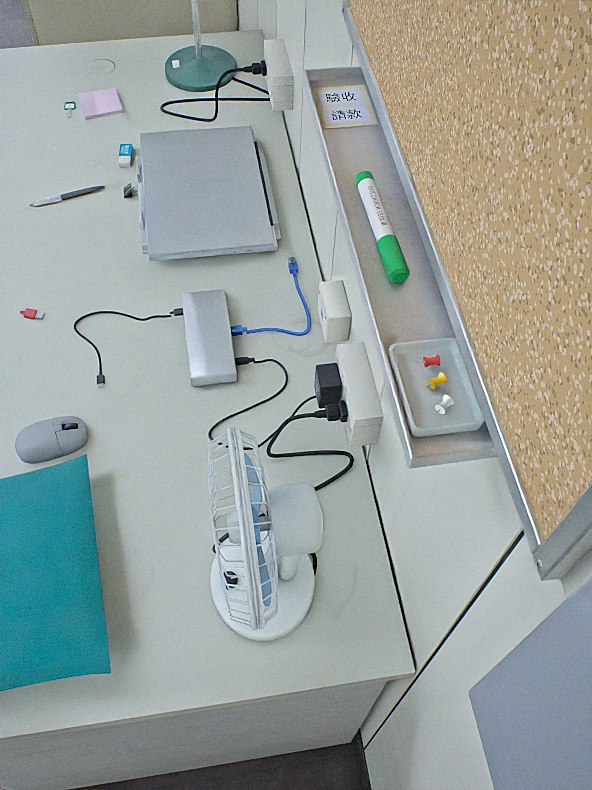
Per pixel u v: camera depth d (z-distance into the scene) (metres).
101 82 1.530
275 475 1.042
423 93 0.591
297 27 1.211
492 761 0.371
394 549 0.960
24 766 1.149
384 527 1.006
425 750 0.919
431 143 0.587
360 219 0.661
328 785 1.487
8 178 1.365
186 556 0.974
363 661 0.906
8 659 0.835
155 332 1.176
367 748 1.407
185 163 1.339
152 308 1.203
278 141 1.438
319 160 1.160
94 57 1.578
